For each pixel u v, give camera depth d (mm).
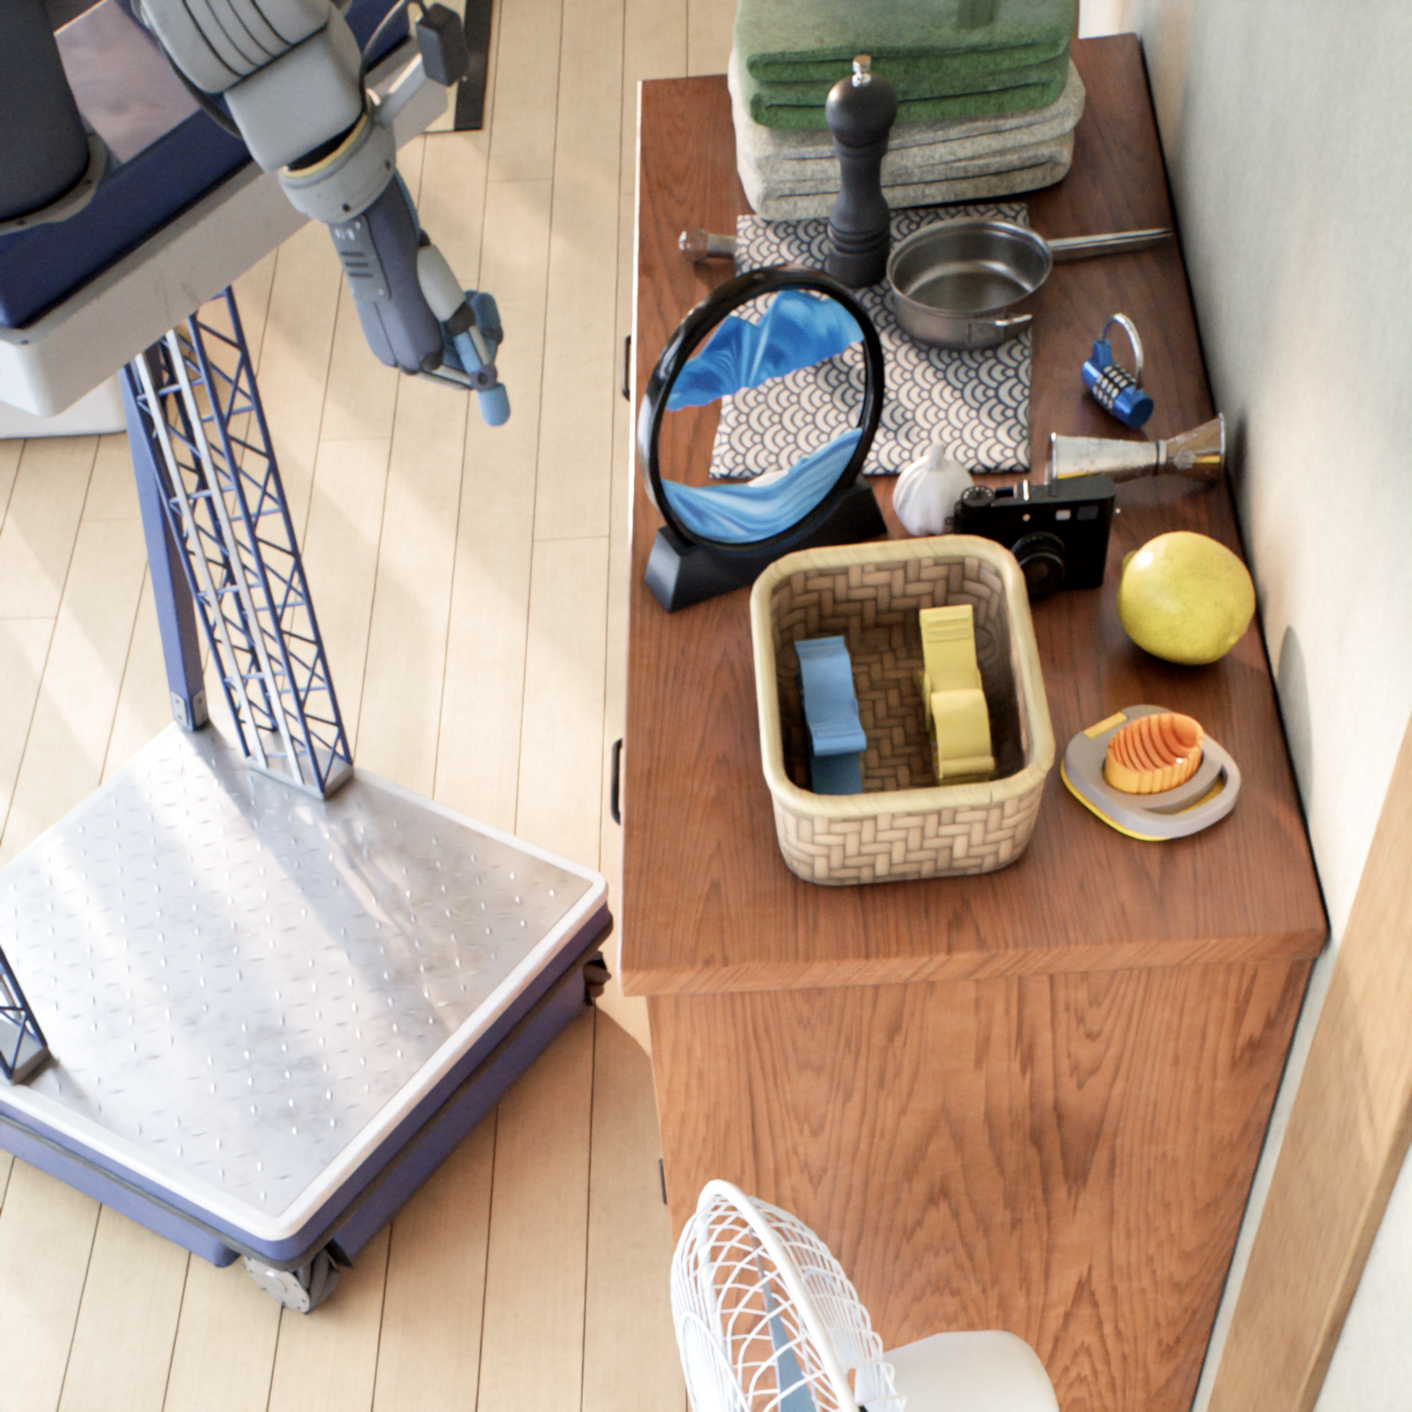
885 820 1216
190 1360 2132
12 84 1315
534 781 2621
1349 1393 1209
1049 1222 1460
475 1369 2101
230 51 1027
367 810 2331
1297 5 1306
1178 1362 1607
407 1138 2108
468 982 2166
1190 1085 1342
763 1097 1349
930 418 1532
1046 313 1599
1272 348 1357
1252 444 1410
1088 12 2094
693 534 1411
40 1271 2213
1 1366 2144
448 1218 2219
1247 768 1300
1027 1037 1303
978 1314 1553
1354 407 1174
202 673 2378
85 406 3067
